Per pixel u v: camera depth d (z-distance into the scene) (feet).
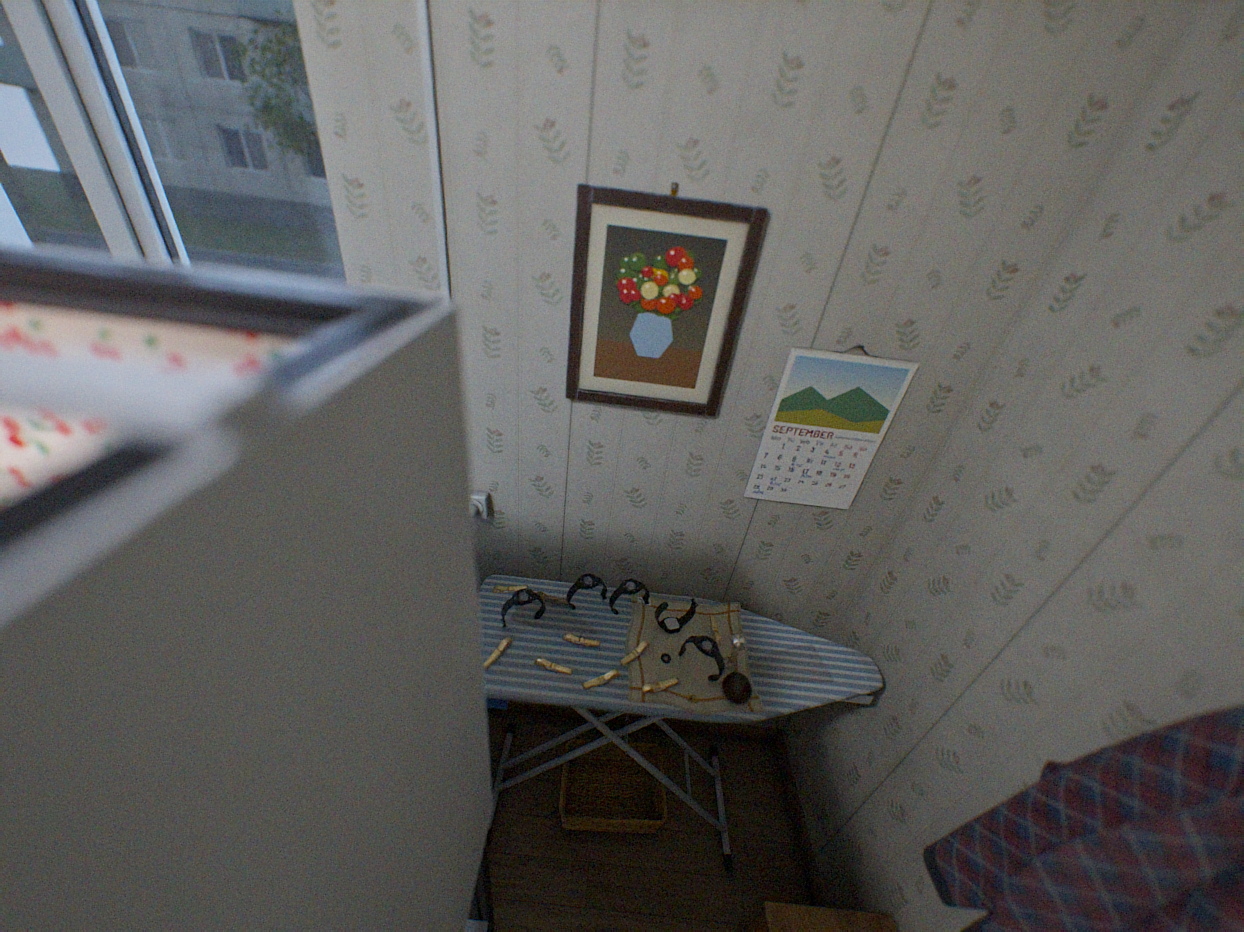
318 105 2.708
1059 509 2.698
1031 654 2.760
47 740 0.404
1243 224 2.034
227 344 1.371
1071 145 2.629
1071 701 2.504
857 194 2.808
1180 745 1.846
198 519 0.530
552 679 3.499
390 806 1.219
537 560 4.590
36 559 0.393
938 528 3.641
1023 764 2.727
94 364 0.599
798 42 2.456
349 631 0.899
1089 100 2.521
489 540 4.480
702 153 2.738
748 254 2.960
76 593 0.413
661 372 3.443
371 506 0.928
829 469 3.818
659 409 3.576
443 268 3.125
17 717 0.380
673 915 4.491
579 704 3.367
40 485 0.470
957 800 3.157
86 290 1.203
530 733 5.794
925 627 3.652
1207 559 2.019
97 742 0.446
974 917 2.923
